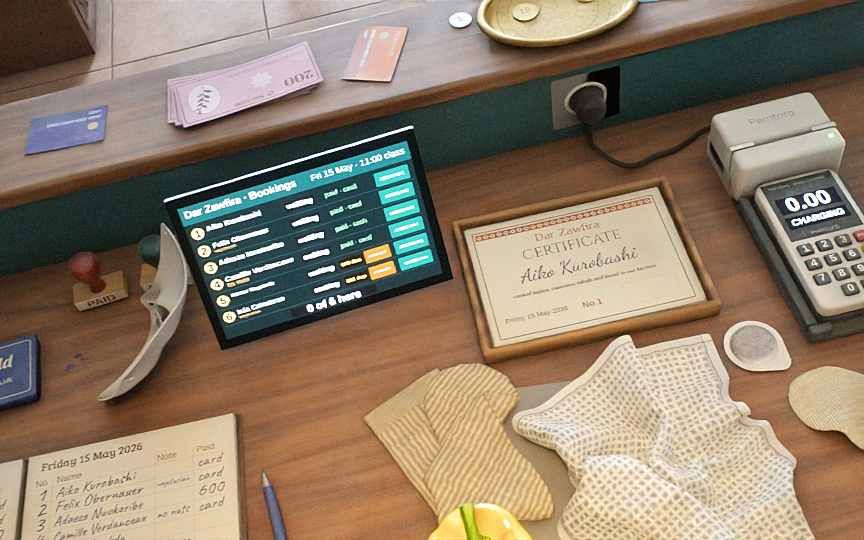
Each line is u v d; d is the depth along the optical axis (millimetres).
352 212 989
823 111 1054
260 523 919
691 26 1062
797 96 1069
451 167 1161
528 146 1161
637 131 1156
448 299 1046
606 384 947
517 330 993
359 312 1051
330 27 1141
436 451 934
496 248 1060
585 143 1156
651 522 831
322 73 1093
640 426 915
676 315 977
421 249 1018
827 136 1028
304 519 915
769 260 1003
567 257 1041
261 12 2608
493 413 923
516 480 892
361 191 983
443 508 884
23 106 1128
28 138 1091
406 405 966
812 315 950
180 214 959
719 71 1131
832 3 1075
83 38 2550
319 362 1019
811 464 882
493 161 1158
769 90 1168
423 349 1012
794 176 1037
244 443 973
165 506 928
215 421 978
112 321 1089
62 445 1000
